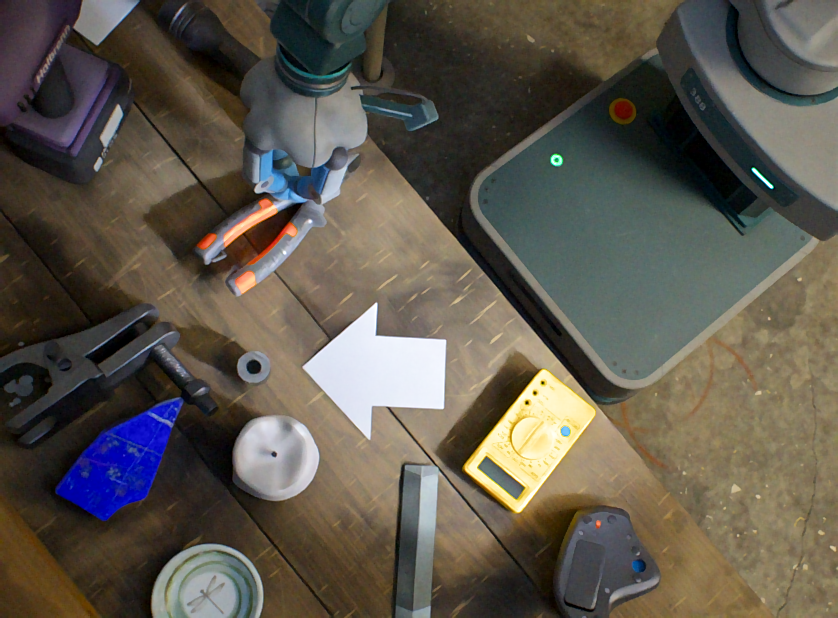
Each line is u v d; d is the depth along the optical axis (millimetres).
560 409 1051
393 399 1045
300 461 949
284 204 1050
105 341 980
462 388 1061
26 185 1029
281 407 1027
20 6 831
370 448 1033
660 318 1783
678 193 1838
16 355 962
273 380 1031
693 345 1783
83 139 985
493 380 1068
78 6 868
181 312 1029
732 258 1829
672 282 1800
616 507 1043
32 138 976
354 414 1036
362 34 820
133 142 1057
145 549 977
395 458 1035
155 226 1043
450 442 1047
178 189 1054
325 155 890
